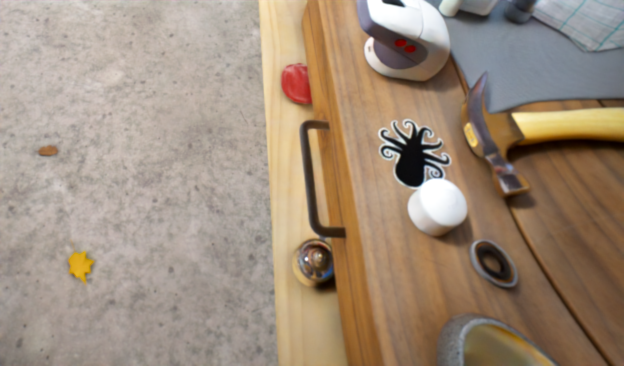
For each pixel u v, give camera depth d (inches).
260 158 53.63
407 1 18.47
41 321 41.11
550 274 14.85
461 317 12.69
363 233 15.31
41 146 53.27
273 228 41.64
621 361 13.96
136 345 40.22
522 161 17.36
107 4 69.68
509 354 13.18
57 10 68.32
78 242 46.14
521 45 21.54
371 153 17.41
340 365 34.64
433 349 13.21
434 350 13.20
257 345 40.67
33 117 55.83
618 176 17.32
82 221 47.65
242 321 41.94
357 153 17.38
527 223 15.76
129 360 39.50
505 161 16.38
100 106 57.36
